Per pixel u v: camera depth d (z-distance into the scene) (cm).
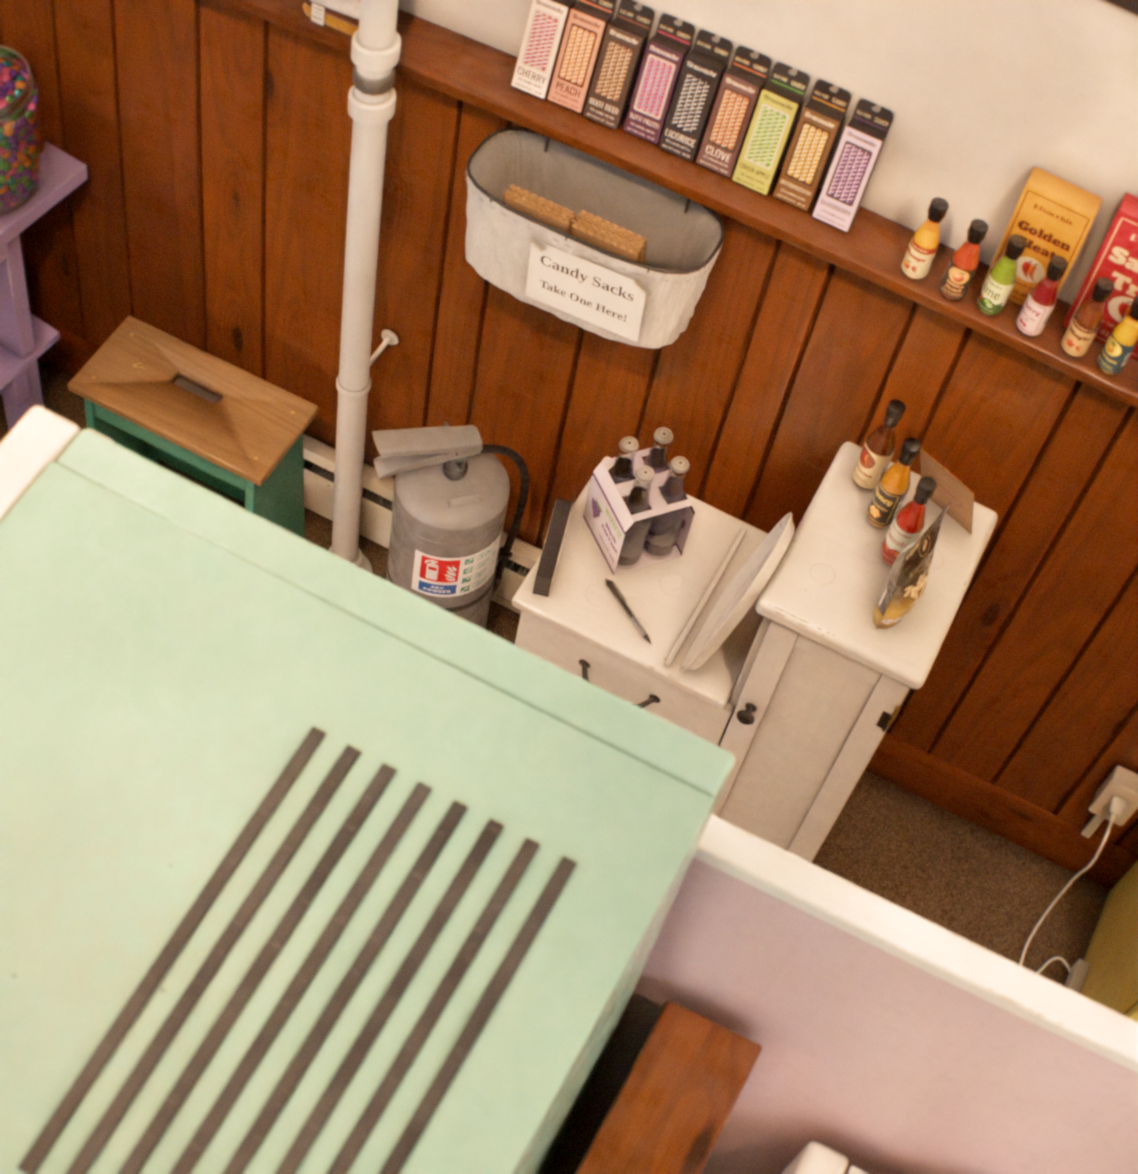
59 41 318.6
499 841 134.4
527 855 133.8
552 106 271.7
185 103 316.3
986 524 283.6
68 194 353.2
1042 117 241.4
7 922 125.5
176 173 332.3
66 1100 118.8
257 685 138.8
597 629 300.5
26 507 144.7
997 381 279.1
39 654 137.6
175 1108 119.7
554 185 287.3
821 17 246.1
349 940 128.6
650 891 133.8
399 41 265.2
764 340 296.2
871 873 361.0
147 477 147.9
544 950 130.2
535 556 367.0
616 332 278.9
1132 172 241.0
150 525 145.4
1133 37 224.8
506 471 355.0
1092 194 246.0
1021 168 249.6
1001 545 306.1
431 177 302.9
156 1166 117.5
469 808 135.6
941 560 278.6
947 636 330.8
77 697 136.1
